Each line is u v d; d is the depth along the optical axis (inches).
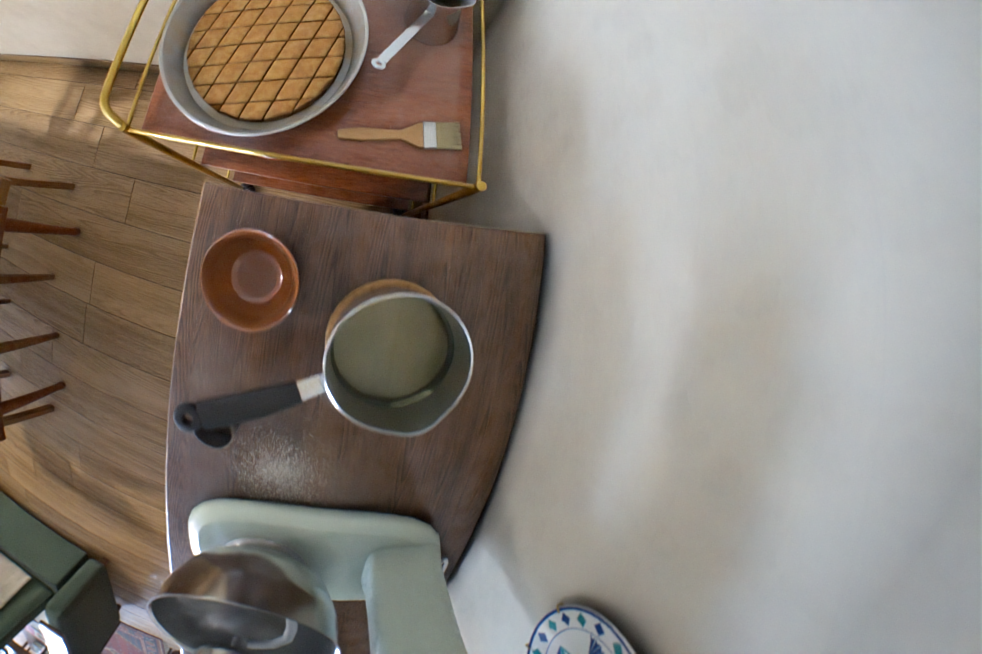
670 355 6.34
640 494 4.26
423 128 21.18
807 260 2.58
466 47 23.15
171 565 9.44
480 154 19.76
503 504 10.55
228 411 9.75
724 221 5.81
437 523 11.19
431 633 3.63
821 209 2.44
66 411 38.76
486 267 15.18
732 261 5.17
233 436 11.98
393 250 15.50
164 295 45.58
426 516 11.40
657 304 7.72
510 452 12.50
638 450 5.57
